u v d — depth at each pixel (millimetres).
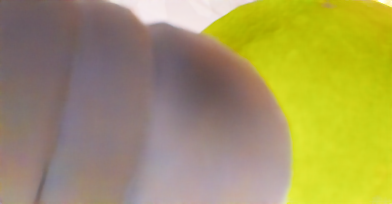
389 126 71
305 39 79
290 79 75
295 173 71
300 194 71
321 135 71
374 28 81
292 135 73
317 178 70
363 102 72
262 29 83
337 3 86
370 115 72
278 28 82
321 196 70
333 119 72
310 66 75
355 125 71
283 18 84
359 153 70
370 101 73
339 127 71
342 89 73
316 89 74
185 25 154
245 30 86
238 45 83
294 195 71
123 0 151
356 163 70
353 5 86
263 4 91
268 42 80
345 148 70
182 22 154
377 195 68
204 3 158
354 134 71
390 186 68
